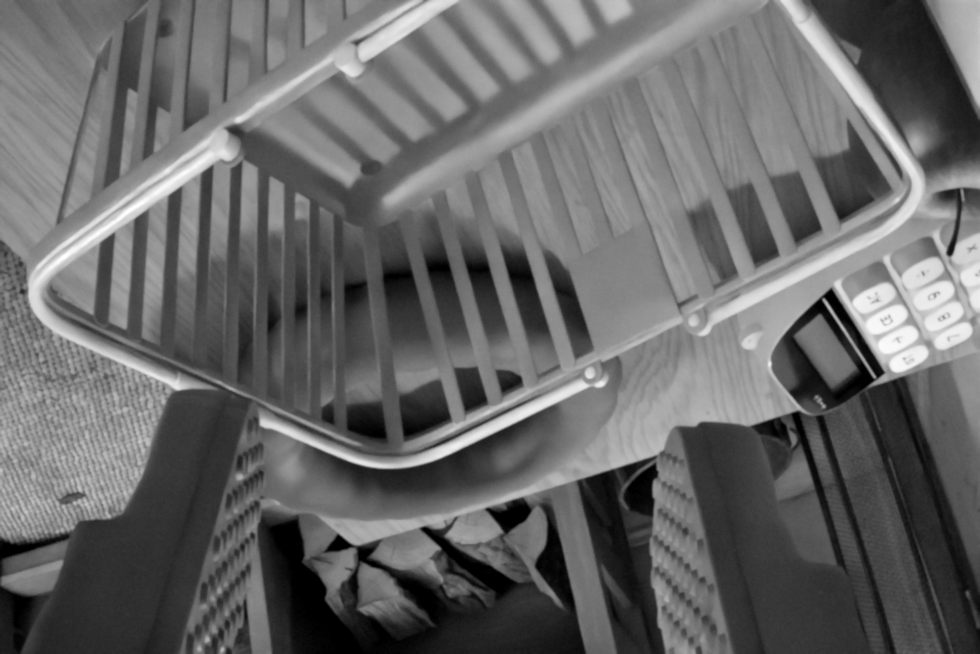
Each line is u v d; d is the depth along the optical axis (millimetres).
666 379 546
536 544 2120
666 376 544
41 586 2323
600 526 2337
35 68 335
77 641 123
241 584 162
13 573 2301
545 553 2128
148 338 449
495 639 2421
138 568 134
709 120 409
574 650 2371
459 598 2347
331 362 431
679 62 384
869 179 369
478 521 2167
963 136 343
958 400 1871
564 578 2239
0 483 2175
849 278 459
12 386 1935
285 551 2311
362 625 2311
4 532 2330
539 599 2433
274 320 455
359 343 429
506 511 2183
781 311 462
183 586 133
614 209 440
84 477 2211
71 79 341
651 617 2396
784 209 458
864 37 389
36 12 319
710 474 162
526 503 2206
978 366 1620
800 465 2426
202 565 137
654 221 450
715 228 460
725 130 415
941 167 348
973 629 1658
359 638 2345
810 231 473
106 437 2113
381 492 523
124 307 432
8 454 2100
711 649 140
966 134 343
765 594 139
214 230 408
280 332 439
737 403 578
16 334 1827
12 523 2306
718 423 173
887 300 464
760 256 481
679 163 425
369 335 429
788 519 2405
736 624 136
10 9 316
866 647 133
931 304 475
